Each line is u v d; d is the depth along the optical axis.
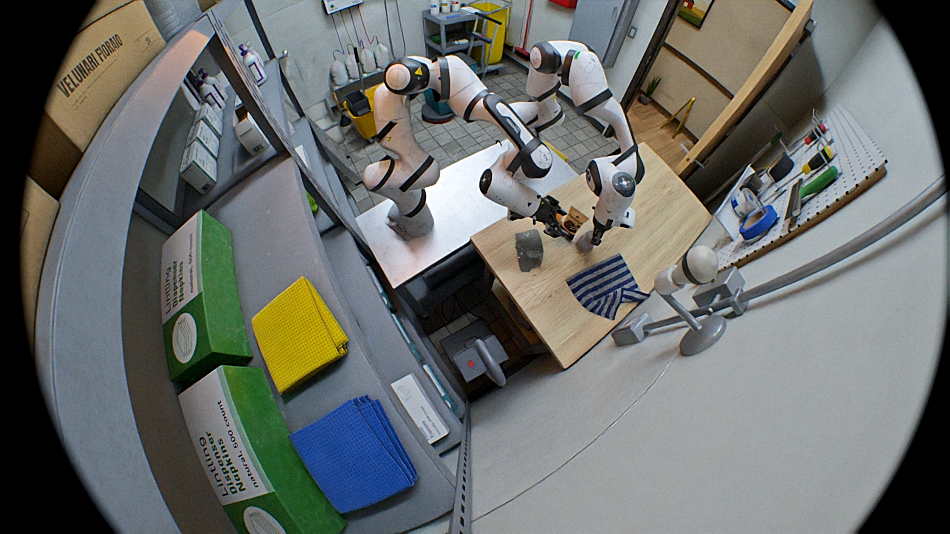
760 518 0.056
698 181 1.886
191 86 0.598
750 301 0.318
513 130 0.618
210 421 0.226
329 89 2.268
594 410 0.440
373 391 0.379
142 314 0.252
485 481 0.402
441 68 0.560
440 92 0.621
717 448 0.153
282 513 0.191
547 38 2.336
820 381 0.097
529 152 0.633
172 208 0.451
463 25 2.399
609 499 0.194
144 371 0.203
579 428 0.409
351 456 0.291
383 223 1.133
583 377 0.672
